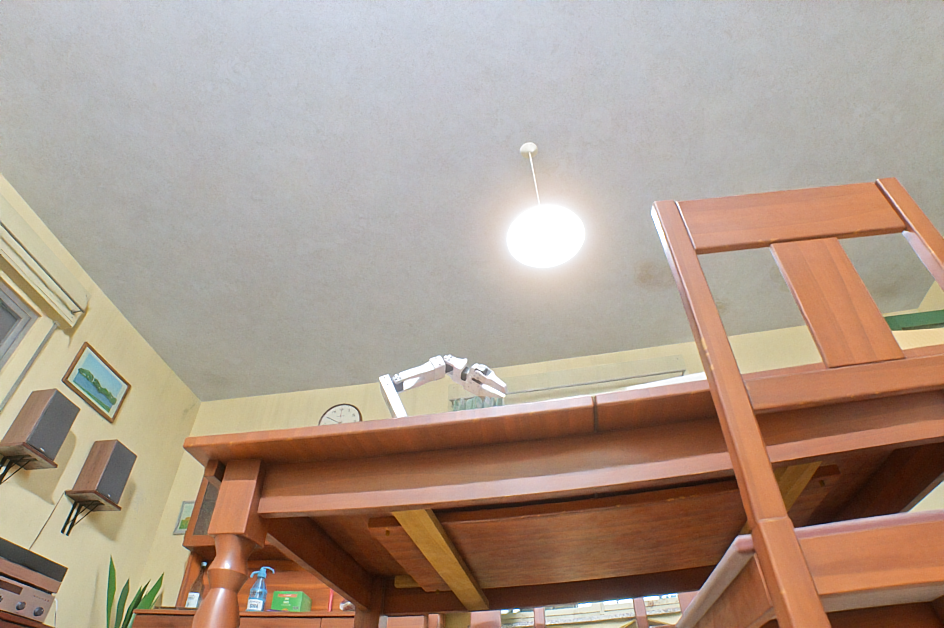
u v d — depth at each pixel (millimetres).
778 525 467
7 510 2358
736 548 497
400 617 2283
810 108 2340
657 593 1308
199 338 3540
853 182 2632
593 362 3637
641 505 930
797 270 649
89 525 2822
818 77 2228
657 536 1050
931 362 540
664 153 2546
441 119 2428
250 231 2886
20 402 2521
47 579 2136
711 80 2265
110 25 2052
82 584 2697
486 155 2567
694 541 1083
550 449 880
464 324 3445
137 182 2631
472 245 2975
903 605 695
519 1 2042
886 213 676
